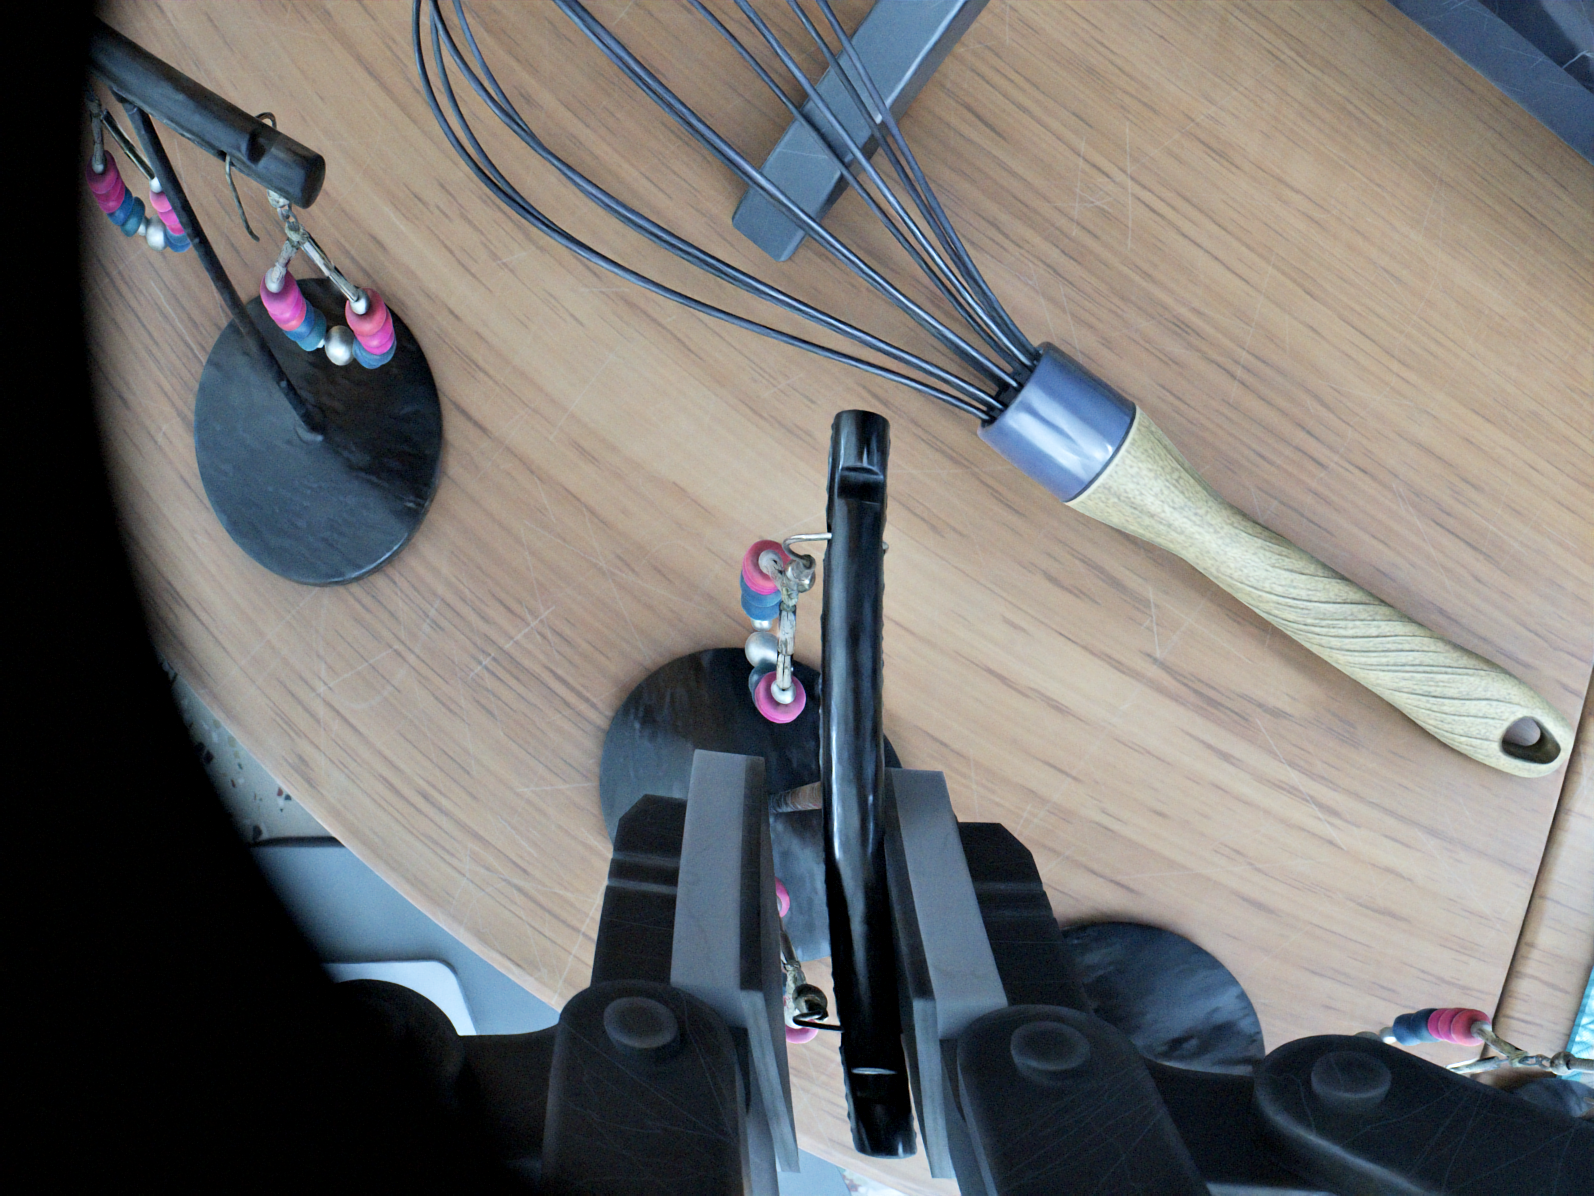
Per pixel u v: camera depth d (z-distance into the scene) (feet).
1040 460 0.650
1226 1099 0.200
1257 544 0.712
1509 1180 0.166
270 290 0.307
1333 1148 0.172
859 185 0.692
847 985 0.229
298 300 0.327
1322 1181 0.172
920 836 0.266
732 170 0.689
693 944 0.187
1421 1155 0.173
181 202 0.256
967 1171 0.173
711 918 0.199
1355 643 0.737
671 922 0.205
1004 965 0.234
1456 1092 0.195
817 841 0.525
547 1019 1.050
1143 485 0.670
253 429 0.411
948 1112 0.191
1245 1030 0.596
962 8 0.728
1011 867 0.281
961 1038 0.184
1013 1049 0.181
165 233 0.297
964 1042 0.183
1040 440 0.645
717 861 0.222
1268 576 0.711
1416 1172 0.167
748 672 0.554
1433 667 0.761
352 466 0.450
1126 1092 0.180
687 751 0.508
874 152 0.765
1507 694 0.786
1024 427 0.642
